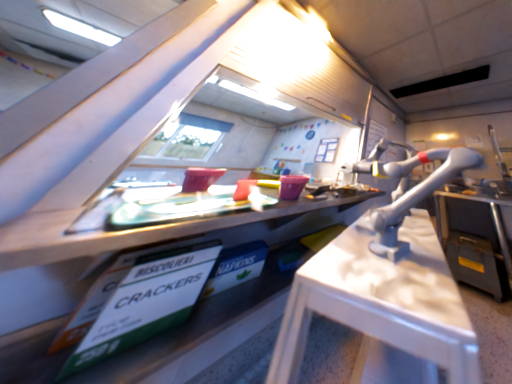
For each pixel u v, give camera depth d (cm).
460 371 19.6
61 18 133.2
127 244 29.5
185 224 35.7
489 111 218.1
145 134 48.4
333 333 77.4
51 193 36.2
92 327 30.5
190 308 39.9
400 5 105.5
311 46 116.7
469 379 19.2
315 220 96.4
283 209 54.0
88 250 26.5
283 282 54.2
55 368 29.0
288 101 105.5
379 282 29.1
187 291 40.1
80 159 41.5
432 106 258.7
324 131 313.1
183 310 39.1
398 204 43.1
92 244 26.9
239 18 80.9
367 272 31.6
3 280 32.8
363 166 58.2
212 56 65.6
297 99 98.9
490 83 183.5
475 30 118.9
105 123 45.3
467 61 151.5
